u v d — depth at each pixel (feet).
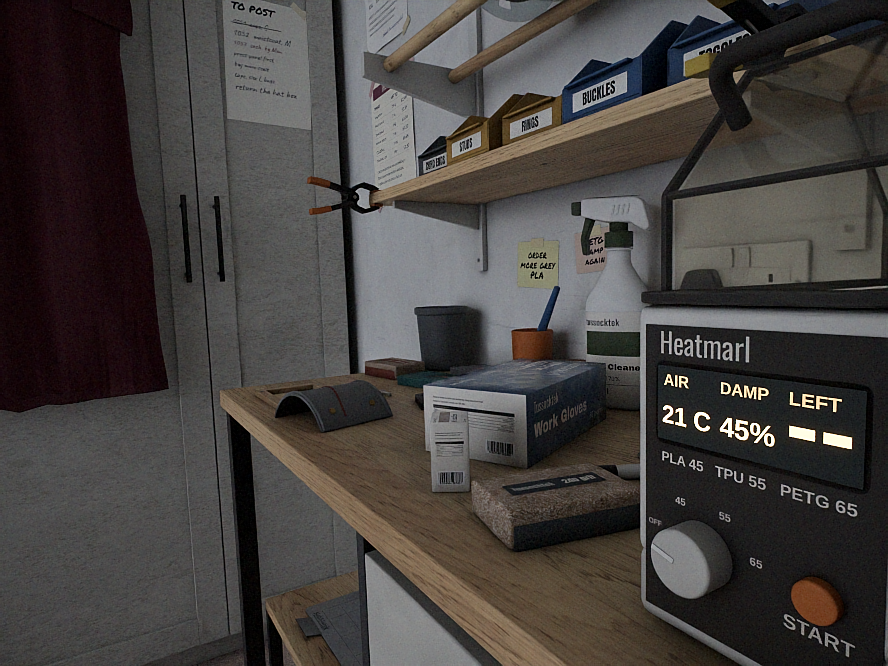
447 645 1.215
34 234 3.760
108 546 4.288
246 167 4.630
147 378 4.129
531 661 0.850
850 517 0.609
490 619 0.937
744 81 0.910
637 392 2.222
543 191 2.949
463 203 3.315
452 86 3.235
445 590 1.061
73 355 3.878
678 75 1.569
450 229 3.742
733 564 0.730
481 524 1.251
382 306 4.730
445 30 2.550
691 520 0.777
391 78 3.037
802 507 0.651
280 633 2.842
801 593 0.643
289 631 2.793
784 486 0.667
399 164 4.272
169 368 4.428
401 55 2.848
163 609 4.517
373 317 4.903
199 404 4.534
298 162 4.847
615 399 2.261
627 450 1.743
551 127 1.999
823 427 0.623
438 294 3.938
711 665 0.778
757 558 0.702
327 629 2.787
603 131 1.768
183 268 4.409
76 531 4.174
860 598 0.607
